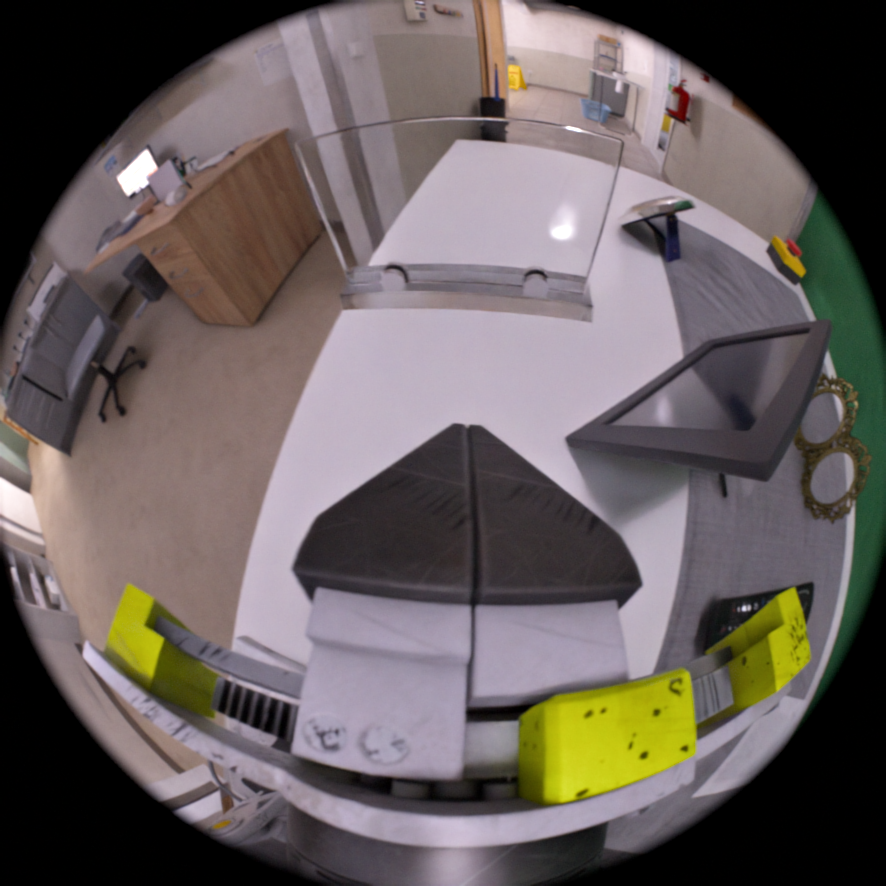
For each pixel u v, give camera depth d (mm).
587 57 2063
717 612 160
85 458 1259
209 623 923
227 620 928
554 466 232
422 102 946
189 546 1028
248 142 876
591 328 268
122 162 630
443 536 52
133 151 596
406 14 329
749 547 189
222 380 1262
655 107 1417
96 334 956
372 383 266
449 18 503
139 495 1123
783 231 486
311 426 258
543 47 2180
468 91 1278
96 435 1300
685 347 255
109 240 906
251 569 223
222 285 1042
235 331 1354
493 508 60
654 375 249
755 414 103
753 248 319
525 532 53
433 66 803
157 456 1178
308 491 241
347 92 557
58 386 786
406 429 250
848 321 157
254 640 201
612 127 2257
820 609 136
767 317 265
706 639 161
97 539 1064
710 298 275
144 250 796
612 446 175
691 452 113
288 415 1166
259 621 209
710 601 182
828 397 218
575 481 227
